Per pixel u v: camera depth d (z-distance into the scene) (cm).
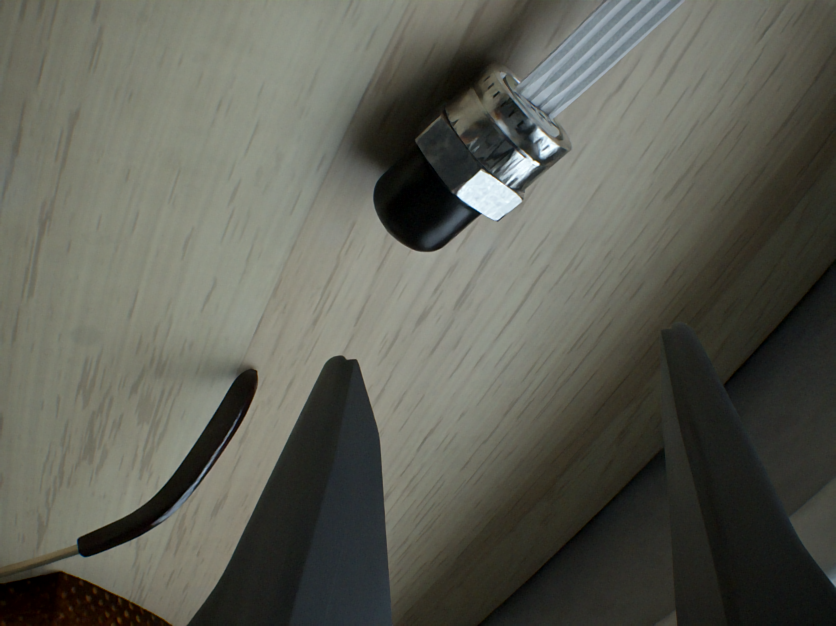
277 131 14.7
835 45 16.3
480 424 23.1
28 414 18.2
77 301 16.2
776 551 6.0
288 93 14.1
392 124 15.2
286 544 7.0
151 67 13.0
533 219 17.9
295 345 18.9
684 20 15.0
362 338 19.3
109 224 15.1
